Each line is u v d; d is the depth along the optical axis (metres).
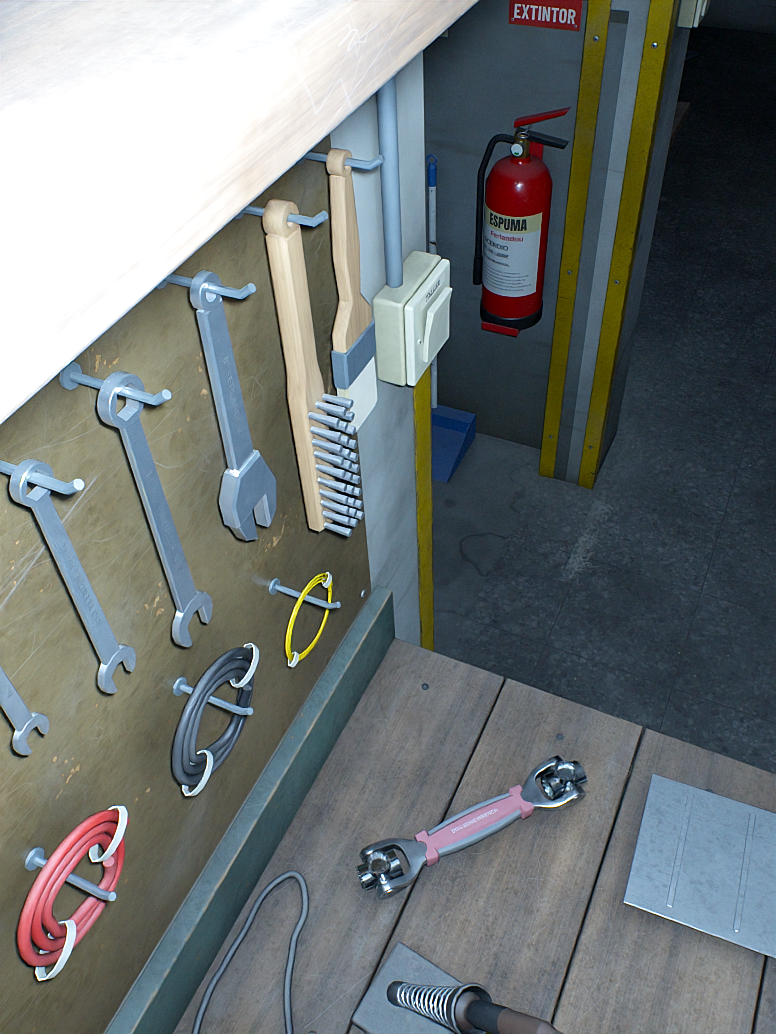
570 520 2.432
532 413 2.551
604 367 2.215
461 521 2.448
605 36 1.707
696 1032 0.788
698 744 1.963
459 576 2.316
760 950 0.816
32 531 0.456
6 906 0.527
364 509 0.926
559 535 2.397
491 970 0.829
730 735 1.974
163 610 0.593
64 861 0.515
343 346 0.650
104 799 0.593
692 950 0.834
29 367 0.141
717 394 2.763
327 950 0.848
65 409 0.453
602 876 0.884
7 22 0.198
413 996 0.769
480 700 1.026
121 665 0.566
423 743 0.992
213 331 0.493
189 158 0.162
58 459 0.459
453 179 2.162
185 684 0.645
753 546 2.340
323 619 0.779
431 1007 0.737
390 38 0.219
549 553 2.355
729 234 3.394
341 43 0.199
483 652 2.152
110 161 0.148
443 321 0.848
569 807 0.933
